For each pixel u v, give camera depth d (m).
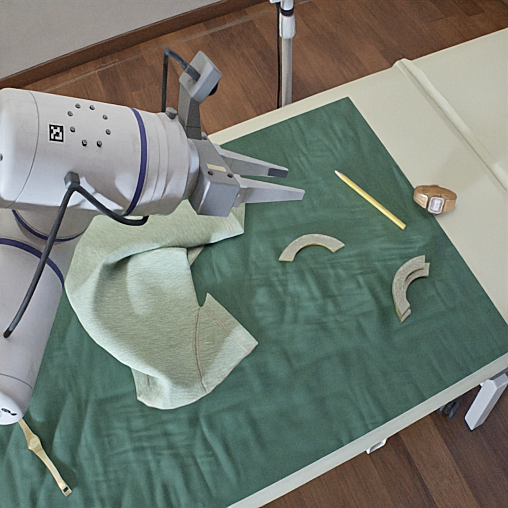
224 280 0.966
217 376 0.872
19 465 0.808
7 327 0.543
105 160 0.550
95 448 0.821
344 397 0.853
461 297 0.935
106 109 0.568
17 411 0.546
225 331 0.912
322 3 2.507
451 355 0.882
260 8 2.497
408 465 1.454
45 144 0.513
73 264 0.974
